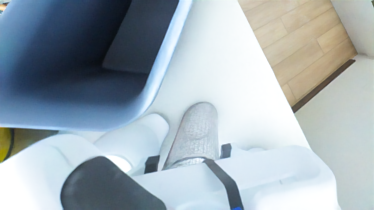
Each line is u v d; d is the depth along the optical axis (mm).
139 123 259
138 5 299
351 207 482
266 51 1097
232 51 341
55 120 151
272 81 357
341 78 1131
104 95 191
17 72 162
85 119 158
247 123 324
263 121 334
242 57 346
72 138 51
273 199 98
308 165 140
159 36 301
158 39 299
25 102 154
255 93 340
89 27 223
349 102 882
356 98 884
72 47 208
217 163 142
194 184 120
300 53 1176
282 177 132
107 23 252
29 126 143
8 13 153
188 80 305
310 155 151
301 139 352
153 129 264
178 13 206
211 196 96
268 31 1130
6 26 152
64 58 203
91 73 239
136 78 255
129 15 291
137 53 285
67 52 204
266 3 1166
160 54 194
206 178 126
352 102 871
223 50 336
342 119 798
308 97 1086
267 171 135
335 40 1299
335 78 1165
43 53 179
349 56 1313
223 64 331
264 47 1098
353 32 1287
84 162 50
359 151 619
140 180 122
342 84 1061
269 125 337
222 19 347
